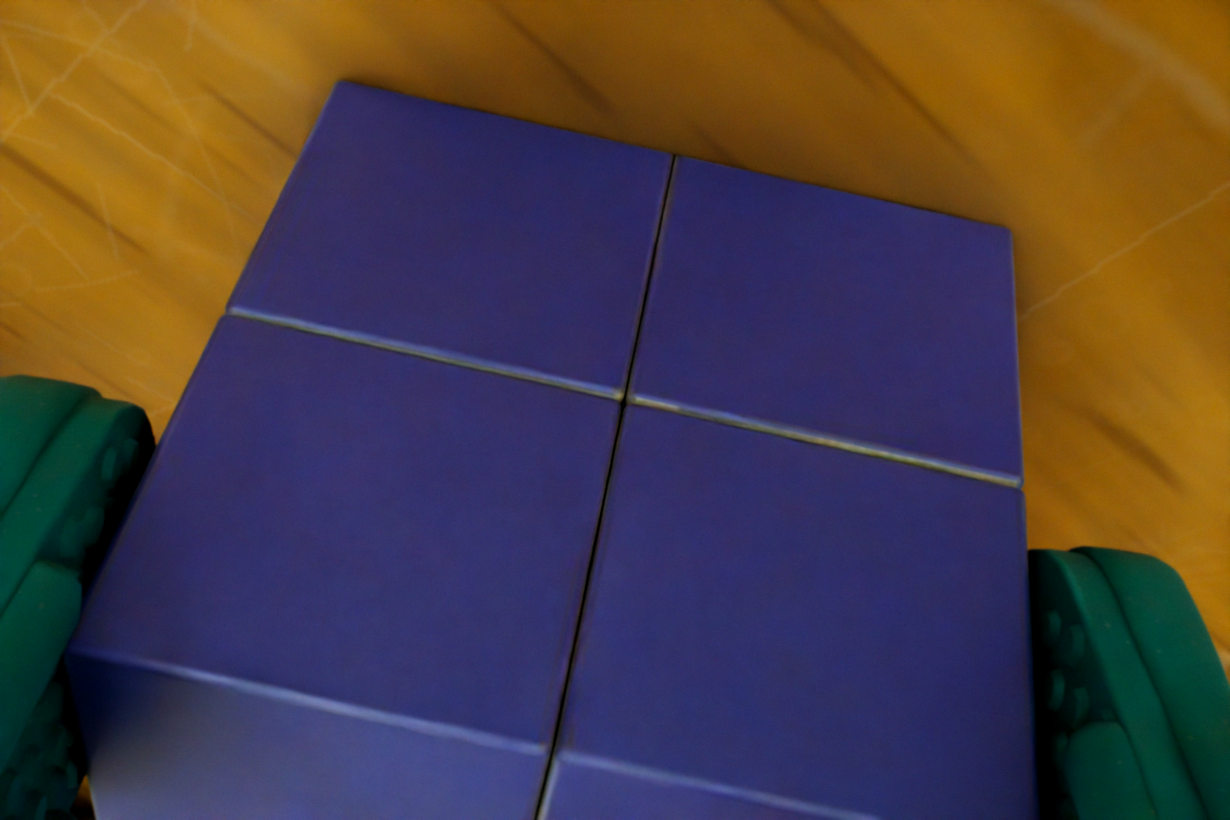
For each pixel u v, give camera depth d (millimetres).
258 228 155
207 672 96
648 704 99
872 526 113
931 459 119
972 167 136
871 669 104
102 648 96
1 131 151
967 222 140
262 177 150
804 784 97
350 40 137
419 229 127
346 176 130
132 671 96
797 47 130
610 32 132
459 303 122
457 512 108
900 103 133
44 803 100
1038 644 113
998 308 132
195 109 145
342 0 134
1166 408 154
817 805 96
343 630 100
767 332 125
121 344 172
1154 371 151
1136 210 137
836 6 127
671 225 133
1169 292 143
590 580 106
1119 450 159
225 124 146
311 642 99
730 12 129
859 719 101
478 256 126
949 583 110
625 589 105
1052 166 135
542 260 127
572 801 100
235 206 154
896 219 138
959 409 123
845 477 116
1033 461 163
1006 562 112
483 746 96
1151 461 160
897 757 100
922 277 133
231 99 144
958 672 105
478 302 122
